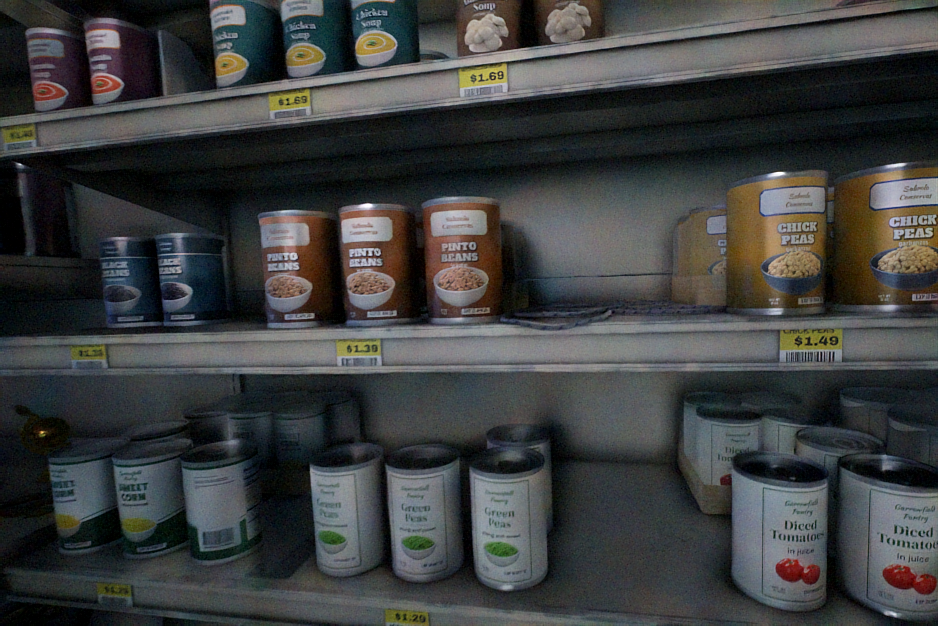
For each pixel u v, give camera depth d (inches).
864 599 15.66
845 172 25.99
